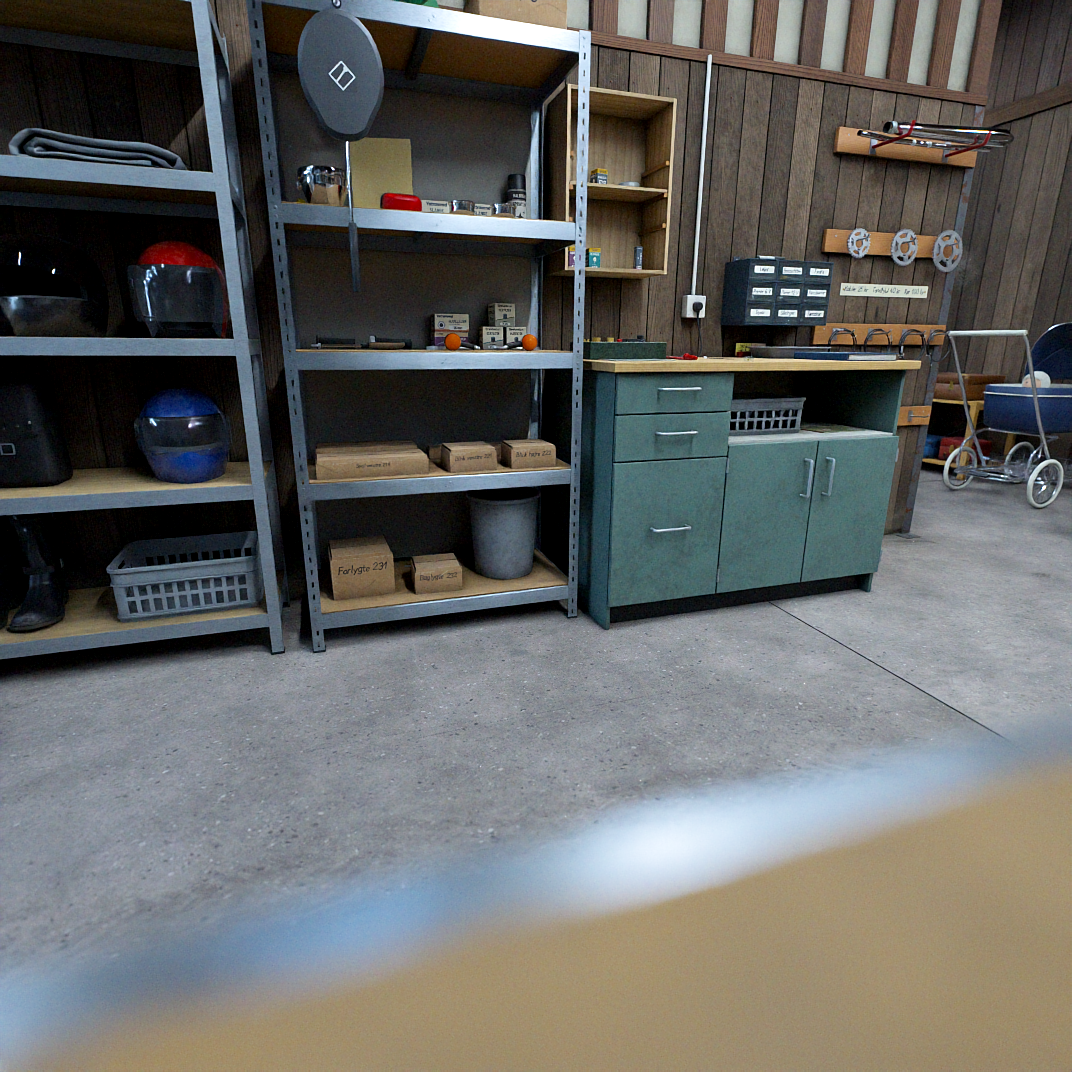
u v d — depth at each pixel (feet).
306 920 0.262
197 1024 0.207
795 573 7.787
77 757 4.967
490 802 4.499
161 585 6.269
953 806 0.306
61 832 4.213
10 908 3.654
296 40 6.068
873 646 6.861
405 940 0.236
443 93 6.928
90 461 6.850
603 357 7.285
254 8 5.086
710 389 6.739
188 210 6.496
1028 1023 0.209
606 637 7.028
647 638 7.011
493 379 7.959
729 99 8.002
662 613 7.576
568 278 7.954
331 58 5.260
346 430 7.564
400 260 7.261
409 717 5.510
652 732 5.318
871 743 5.194
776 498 7.394
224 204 5.445
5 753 5.013
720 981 0.221
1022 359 15.248
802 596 8.207
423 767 4.864
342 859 3.999
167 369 6.850
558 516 8.396
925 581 8.757
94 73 6.032
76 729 5.323
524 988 0.219
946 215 9.494
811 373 8.976
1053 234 14.413
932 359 9.814
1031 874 0.267
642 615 7.492
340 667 6.349
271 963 0.244
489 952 0.231
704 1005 0.213
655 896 0.255
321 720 5.460
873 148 8.708
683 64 7.714
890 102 8.716
